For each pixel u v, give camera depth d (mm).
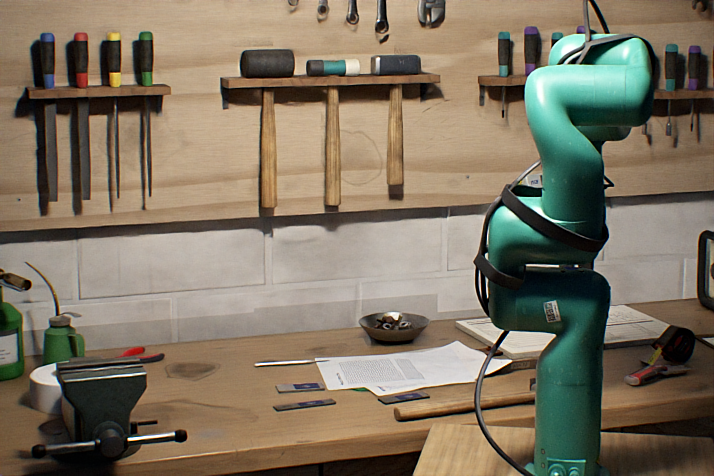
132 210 2775
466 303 3098
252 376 2645
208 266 2887
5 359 2615
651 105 1891
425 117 2953
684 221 3254
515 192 1972
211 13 2766
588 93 1884
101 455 2180
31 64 2666
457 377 2627
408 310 3054
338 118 2835
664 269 3256
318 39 2848
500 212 1934
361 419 2395
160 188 2787
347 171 2913
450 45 2946
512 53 2997
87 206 2744
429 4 2872
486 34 2970
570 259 1929
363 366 2693
